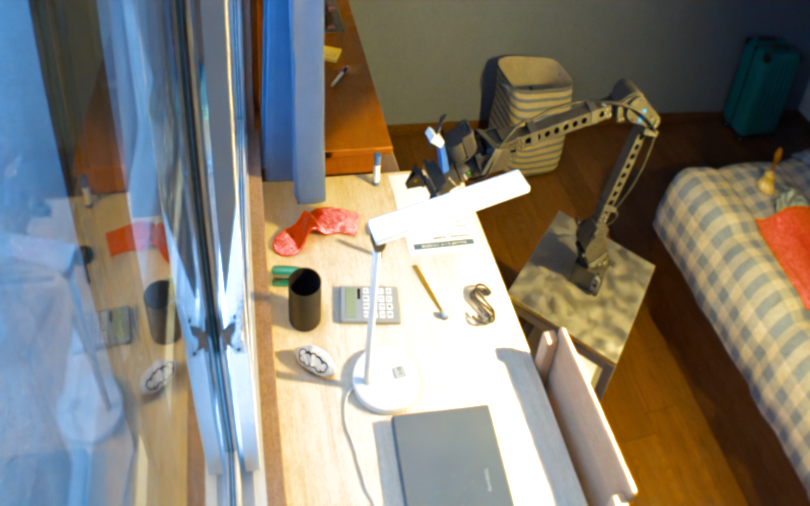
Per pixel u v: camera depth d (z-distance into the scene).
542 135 1.557
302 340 1.463
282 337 1.463
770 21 3.507
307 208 1.782
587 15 3.231
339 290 1.581
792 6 3.482
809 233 2.019
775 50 3.408
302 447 1.270
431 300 1.584
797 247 2.056
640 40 3.384
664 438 2.187
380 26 3.027
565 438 1.401
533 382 1.430
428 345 1.484
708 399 2.235
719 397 2.170
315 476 1.227
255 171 1.545
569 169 3.301
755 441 1.971
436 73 3.230
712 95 3.716
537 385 1.425
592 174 3.290
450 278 1.642
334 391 1.373
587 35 3.297
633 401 2.299
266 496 0.975
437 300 1.585
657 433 2.201
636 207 3.128
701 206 2.212
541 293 1.872
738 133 3.644
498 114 3.193
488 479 1.224
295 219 1.747
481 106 3.395
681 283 2.400
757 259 1.998
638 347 2.488
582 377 1.323
